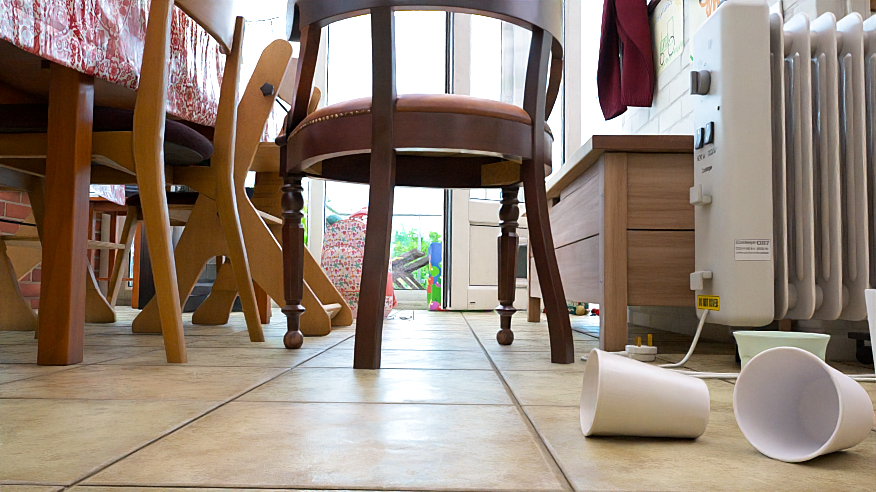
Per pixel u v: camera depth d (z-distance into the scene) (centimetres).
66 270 110.9
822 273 115.8
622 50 250.2
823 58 116.8
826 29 116.5
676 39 216.6
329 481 46.9
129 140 122.2
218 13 140.7
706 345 166.1
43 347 110.3
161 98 122.3
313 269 222.6
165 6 122.8
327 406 76.0
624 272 140.6
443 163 165.6
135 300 361.0
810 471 51.0
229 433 61.6
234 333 187.3
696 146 123.1
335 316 221.7
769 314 111.2
